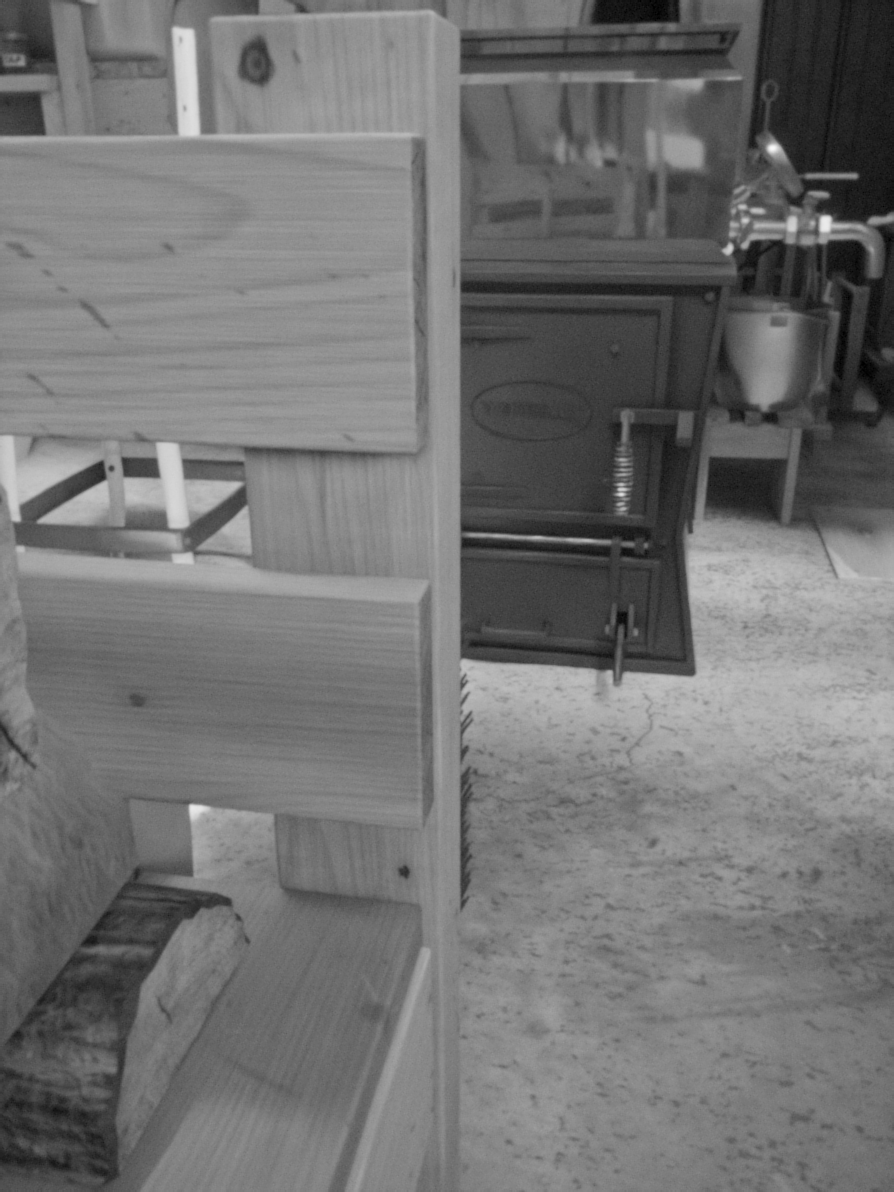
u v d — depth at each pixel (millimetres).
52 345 308
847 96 3323
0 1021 253
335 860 386
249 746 349
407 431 297
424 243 289
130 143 281
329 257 282
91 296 300
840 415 2983
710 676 1517
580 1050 879
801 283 2688
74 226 293
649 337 1336
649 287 1327
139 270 294
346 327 289
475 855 1128
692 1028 901
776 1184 763
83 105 2737
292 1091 307
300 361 295
